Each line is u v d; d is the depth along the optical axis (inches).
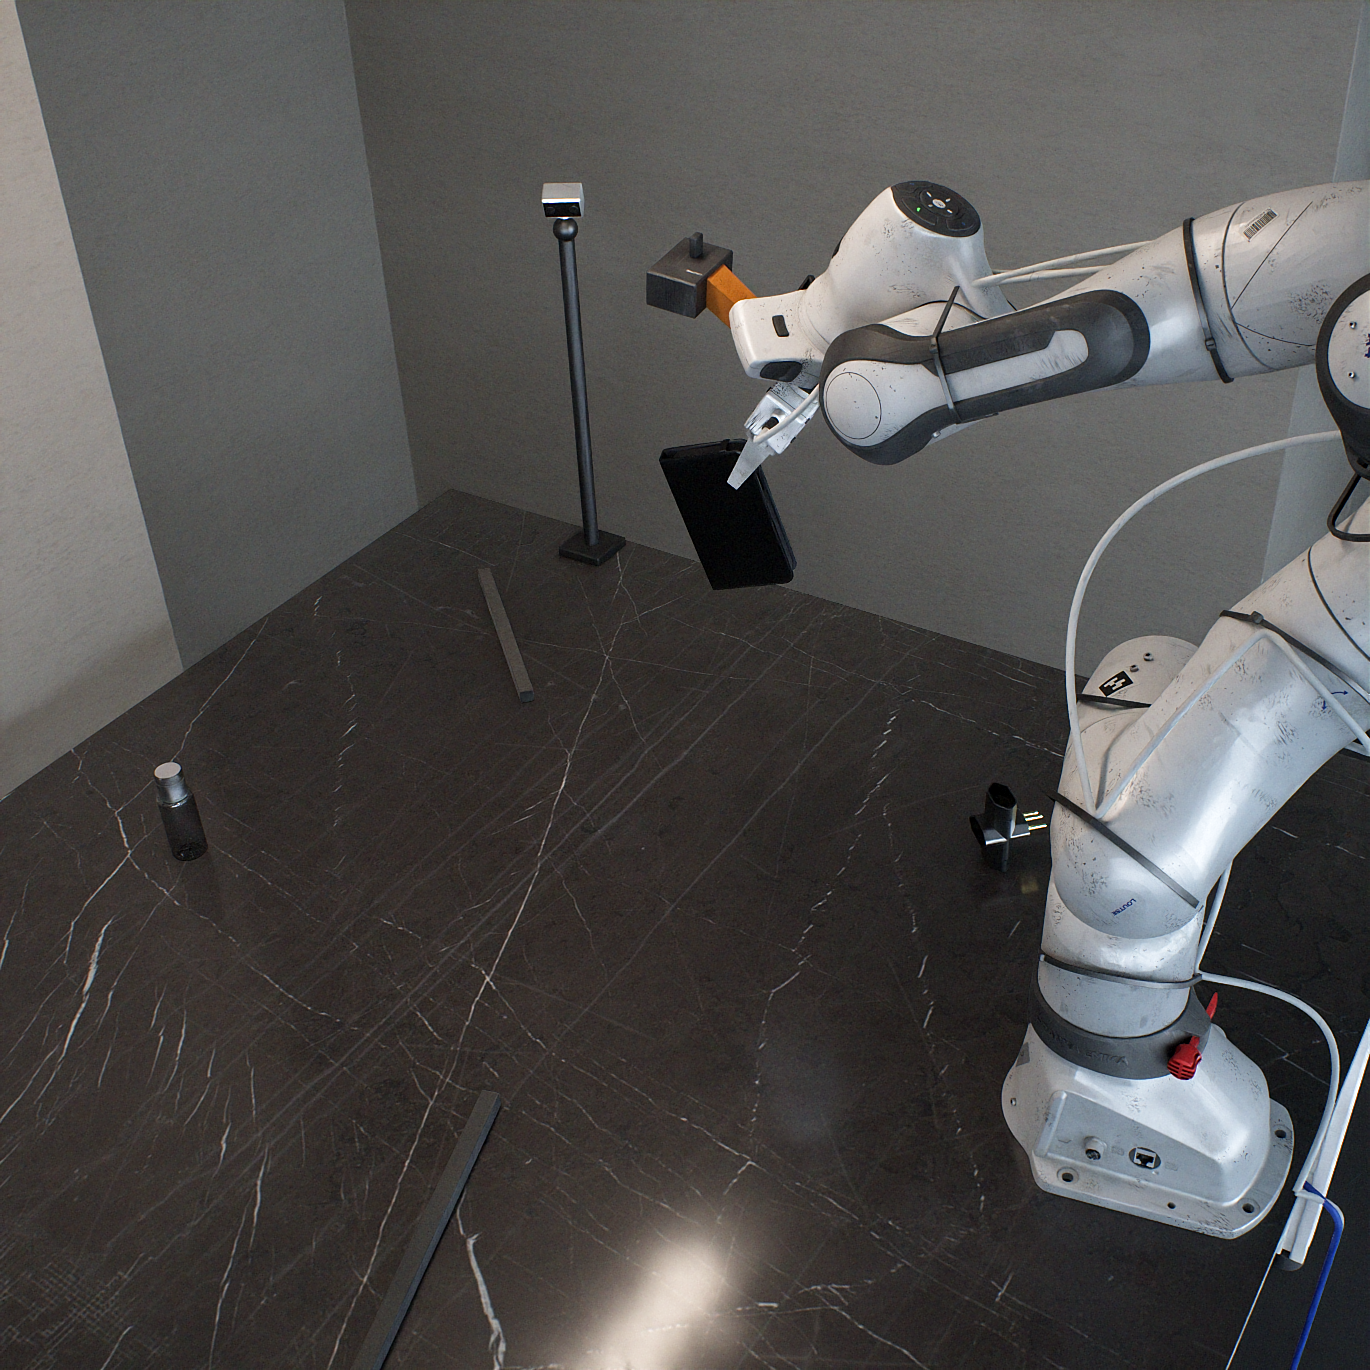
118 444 73.00
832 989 56.20
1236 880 59.67
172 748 68.67
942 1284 46.72
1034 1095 49.41
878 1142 50.90
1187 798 39.75
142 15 101.88
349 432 129.92
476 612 76.14
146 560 76.39
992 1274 46.91
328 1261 48.14
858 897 59.81
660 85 106.02
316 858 62.71
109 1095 53.56
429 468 136.77
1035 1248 47.54
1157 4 87.05
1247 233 39.69
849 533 116.96
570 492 129.53
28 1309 47.07
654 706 69.71
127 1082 53.99
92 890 61.70
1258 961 56.37
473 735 68.58
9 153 63.99
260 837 63.83
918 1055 53.67
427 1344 45.81
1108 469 103.33
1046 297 99.48
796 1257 47.66
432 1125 52.12
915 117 97.88
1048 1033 47.86
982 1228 48.19
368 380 130.09
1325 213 38.40
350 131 120.47
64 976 58.07
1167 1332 45.13
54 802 66.06
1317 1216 76.36
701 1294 46.79
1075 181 94.69
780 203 105.92
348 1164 50.99
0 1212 49.89
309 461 126.92
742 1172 50.20
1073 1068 47.87
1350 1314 76.94
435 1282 47.44
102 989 57.49
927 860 61.26
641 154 109.59
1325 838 61.28
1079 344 41.87
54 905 61.10
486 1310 46.63
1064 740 66.71
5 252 65.16
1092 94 91.50
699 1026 55.09
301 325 121.96
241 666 73.36
